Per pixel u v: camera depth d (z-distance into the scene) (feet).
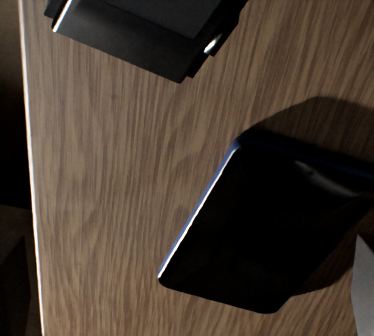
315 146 1.345
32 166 1.515
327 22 1.129
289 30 1.152
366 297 0.386
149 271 1.757
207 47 1.010
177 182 1.484
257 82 1.247
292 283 1.643
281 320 1.842
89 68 1.279
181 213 1.562
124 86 1.300
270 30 1.158
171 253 1.636
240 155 1.343
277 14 1.132
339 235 1.482
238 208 1.464
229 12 0.969
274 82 1.241
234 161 1.358
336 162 1.343
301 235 1.501
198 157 1.417
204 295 1.738
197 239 1.567
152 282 1.793
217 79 1.255
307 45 1.170
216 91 1.277
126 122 1.371
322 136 1.322
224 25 0.983
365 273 0.388
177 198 1.524
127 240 1.670
